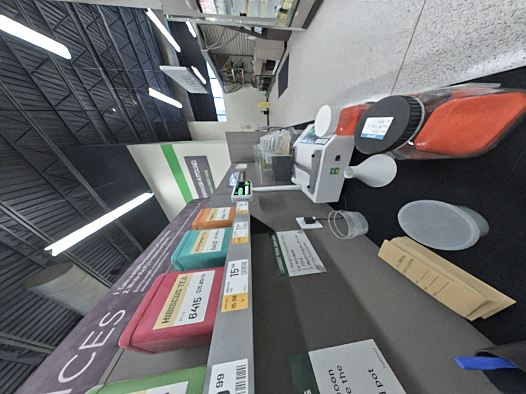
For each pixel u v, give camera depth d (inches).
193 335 7.41
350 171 17.50
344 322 10.92
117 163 154.75
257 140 74.34
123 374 8.65
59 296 94.71
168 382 5.68
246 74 242.43
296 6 82.36
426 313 11.40
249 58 193.13
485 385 8.10
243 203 19.22
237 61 200.35
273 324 10.86
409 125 7.35
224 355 5.86
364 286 13.50
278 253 17.21
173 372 6.02
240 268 9.72
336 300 12.38
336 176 21.43
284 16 95.63
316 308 11.83
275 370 8.72
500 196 8.67
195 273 10.16
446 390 7.96
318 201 23.69
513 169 8.15
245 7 91.28
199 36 135.54
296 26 98.50
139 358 9.28
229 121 312.37
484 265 9.58
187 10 88.94
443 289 10.45
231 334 6.48
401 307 11.82
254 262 16.24
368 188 18.55
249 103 299.17
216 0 88.23
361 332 10.35
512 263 8.51
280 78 186.81
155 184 173.33
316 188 22.46
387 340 9.93
